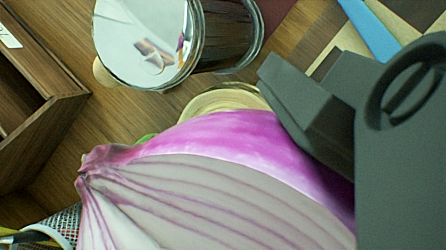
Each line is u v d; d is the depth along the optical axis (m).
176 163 0.075
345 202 0.066
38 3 0.451
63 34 0.445
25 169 0.458
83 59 0.441
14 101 0.433
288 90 0.058
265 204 0.070
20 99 0.440
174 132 0.082
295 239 0.071
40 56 0.435
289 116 0.056
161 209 0.082
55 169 0.487
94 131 0.453
